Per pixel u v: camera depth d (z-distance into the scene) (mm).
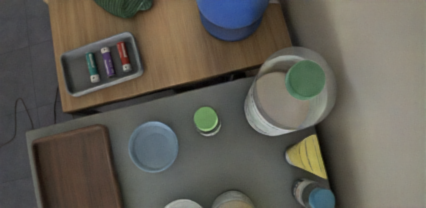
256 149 490
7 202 1328
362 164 381
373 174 356
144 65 511
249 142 491
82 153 489
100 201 479
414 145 264
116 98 505
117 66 508
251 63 508
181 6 523
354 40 331
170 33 517
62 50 517
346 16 335
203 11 438
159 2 525
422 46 225
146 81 507
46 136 477
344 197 469
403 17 239
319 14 406
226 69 507
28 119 1376
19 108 1384
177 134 495
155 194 484
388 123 300
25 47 1422
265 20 517
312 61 276
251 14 425
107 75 494
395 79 272
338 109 419
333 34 379
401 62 257
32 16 1442
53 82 1396
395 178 308
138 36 518
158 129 489
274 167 486
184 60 511
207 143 492
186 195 483
